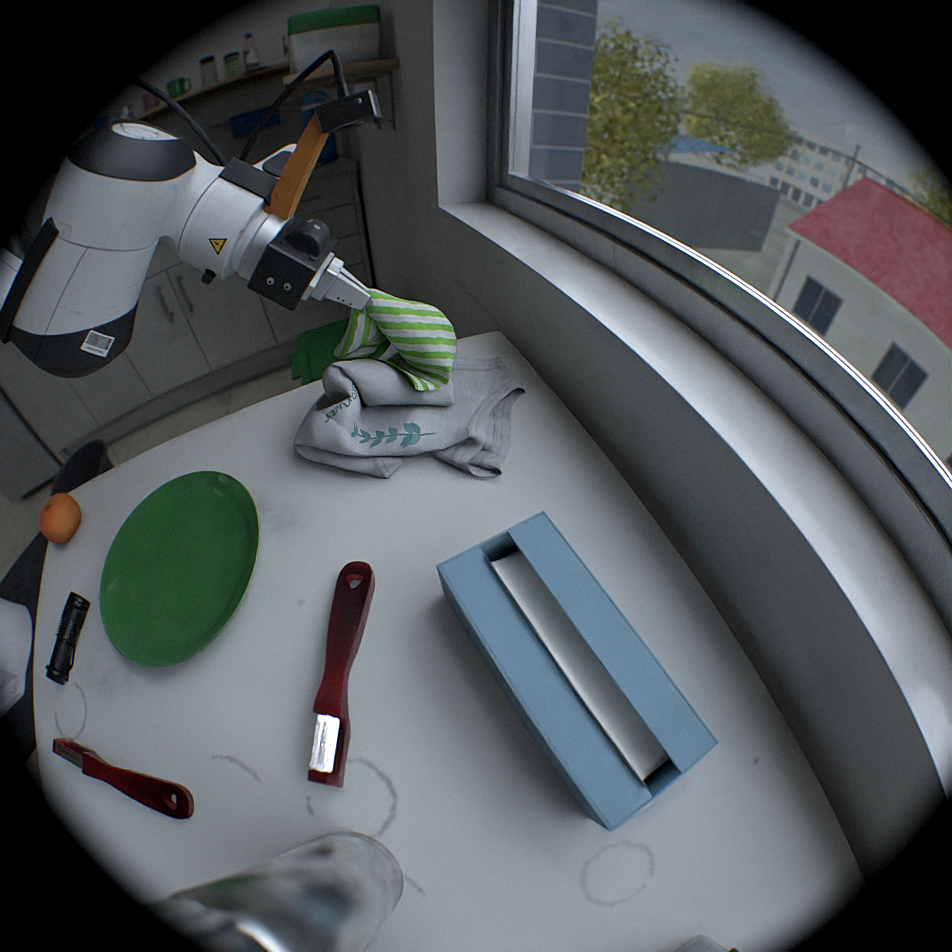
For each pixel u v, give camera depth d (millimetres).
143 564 282
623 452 384
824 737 204
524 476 360
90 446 1075
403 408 381
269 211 230
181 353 1282
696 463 292
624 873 170
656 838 183
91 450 1087
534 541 265
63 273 116
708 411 270
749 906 135
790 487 230
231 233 212
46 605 241
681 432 296
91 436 1291
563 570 252
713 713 235
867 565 192
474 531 326
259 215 226
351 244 1330
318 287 286
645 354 309
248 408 414
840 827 157
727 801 193
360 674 253
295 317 1457
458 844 186
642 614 284
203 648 233
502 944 139
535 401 420
